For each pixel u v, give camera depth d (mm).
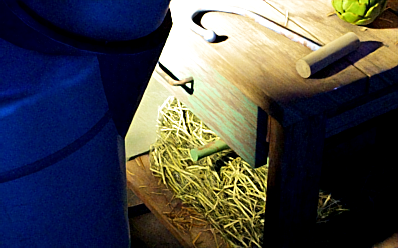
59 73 969
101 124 1041
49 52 993
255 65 1655
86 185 1057
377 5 1690
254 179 2004
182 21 1757
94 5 972
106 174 1088
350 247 2106
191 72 1804
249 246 2022
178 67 1839
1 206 994
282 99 1582
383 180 2031
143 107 2463
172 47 1833
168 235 2454
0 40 1012
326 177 2009
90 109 1015
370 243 2116
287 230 1782
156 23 1031
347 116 1801
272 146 1690
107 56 999
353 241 2120
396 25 1758
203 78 1774
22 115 948
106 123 1051
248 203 1976
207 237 2126
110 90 1034
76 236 1078
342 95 1625
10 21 1000
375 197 2103
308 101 1586
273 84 1614
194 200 2216
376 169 2045
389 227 2154
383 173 2051
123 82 1035
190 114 2176
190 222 2161
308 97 1587
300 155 1694
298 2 1813
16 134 955
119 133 1103
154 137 2371
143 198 2228
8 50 998
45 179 1005
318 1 1817
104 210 1108
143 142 2354
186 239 2120
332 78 1629
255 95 1623
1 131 945
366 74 1643
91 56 993
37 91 947
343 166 2021
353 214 2076
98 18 981
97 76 1007
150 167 2301
